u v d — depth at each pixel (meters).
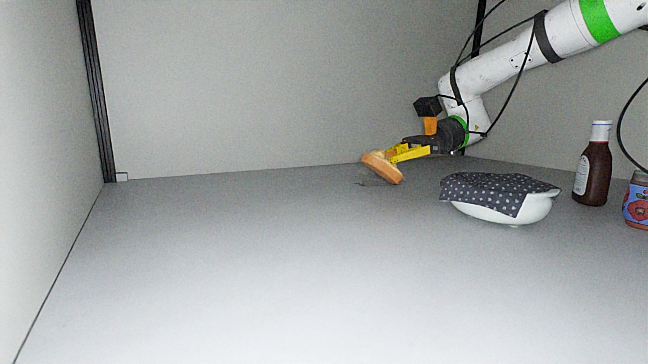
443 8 1.521
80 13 0.772
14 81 0.331
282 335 0.302
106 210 0.650
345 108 1.326
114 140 0.894
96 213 0.629
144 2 0.861
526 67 0.719
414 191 0.910
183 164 1.013
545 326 0.329
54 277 0.383
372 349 0.288
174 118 0.968
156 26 0.889
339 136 1.342
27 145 0.346
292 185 0.933
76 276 0.394
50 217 0.394
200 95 0.995
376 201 0.789
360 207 0.733
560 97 1.402
